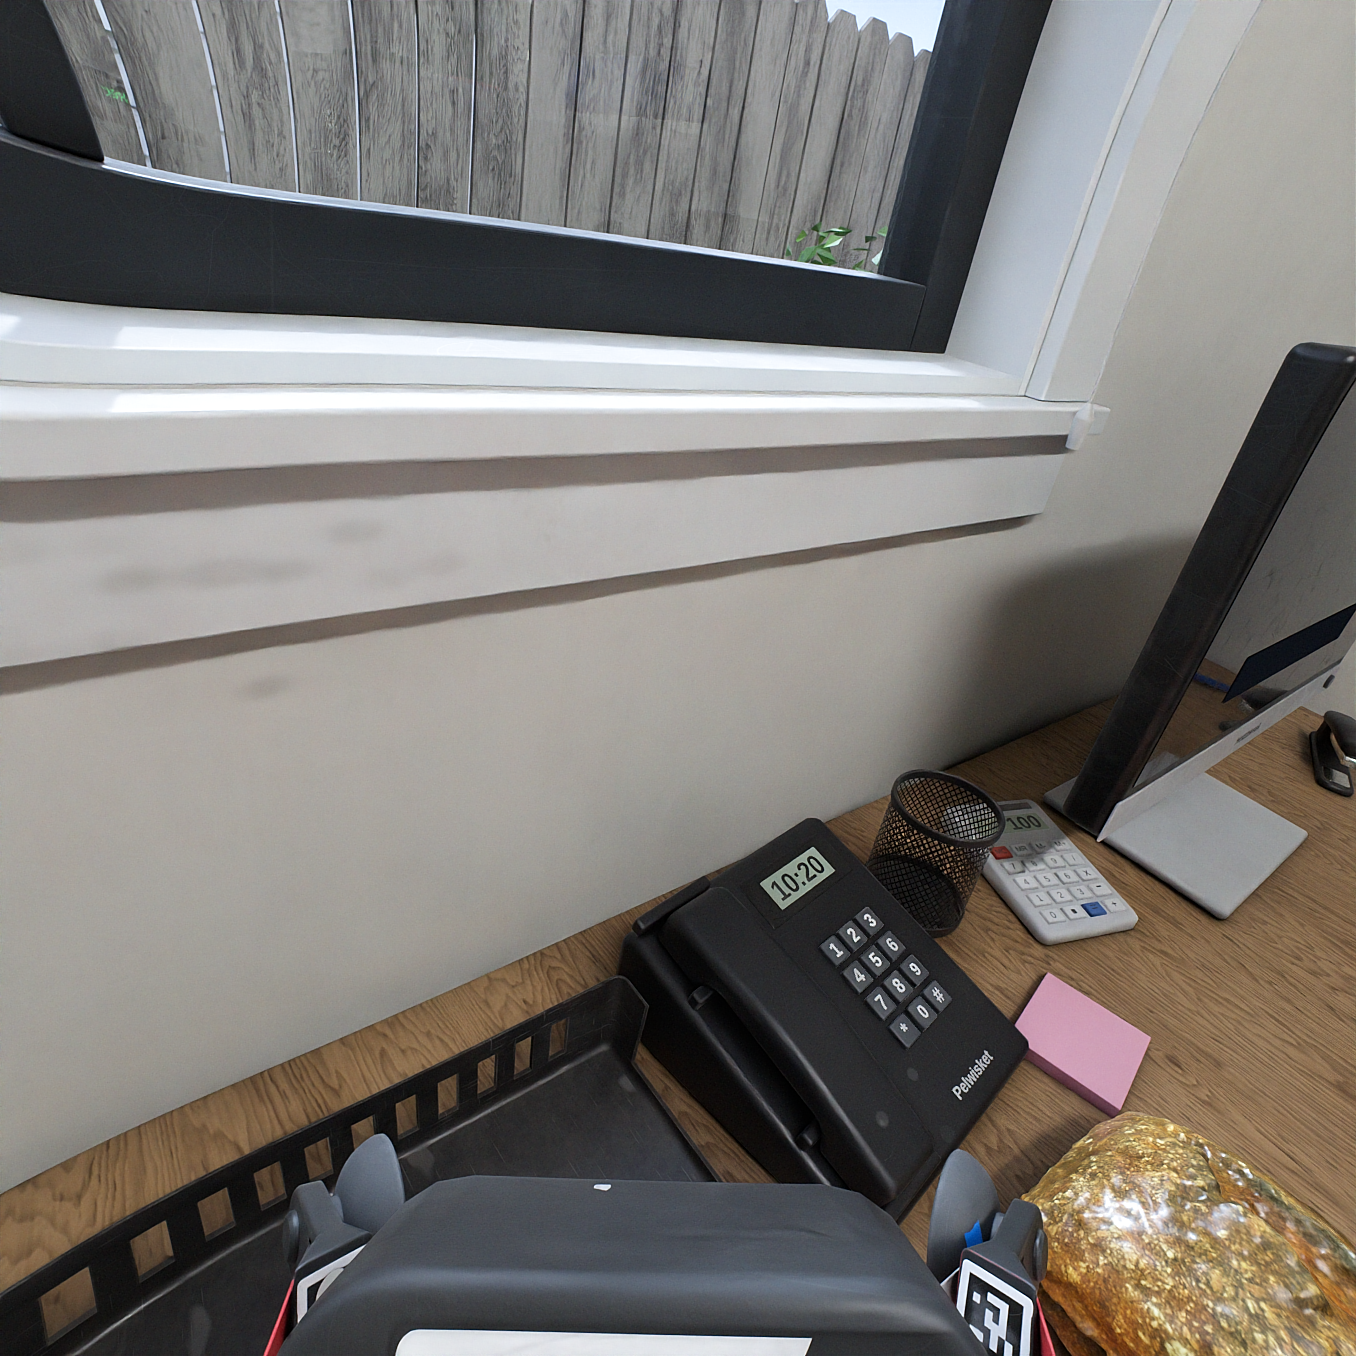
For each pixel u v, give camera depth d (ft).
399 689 1.302
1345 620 2.521
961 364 1.952
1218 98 1.847
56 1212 1.245
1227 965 2.117
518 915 1.776
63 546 0.886
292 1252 0.674
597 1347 0.187
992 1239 0.657
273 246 1.096
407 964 1.637
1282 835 2.607
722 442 1.325
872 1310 0.190
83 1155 1.305
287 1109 1.414
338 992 1.558
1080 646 3.009
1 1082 1.221
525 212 7.383
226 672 1.118
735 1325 0.189
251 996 1.430
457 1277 0.192
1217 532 1.594
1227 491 1.567
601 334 1.443
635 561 1.408
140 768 1.109
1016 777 2.722
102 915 1.180
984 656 2.558
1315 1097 1.805
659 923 1.601
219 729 1.153
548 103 7.024
